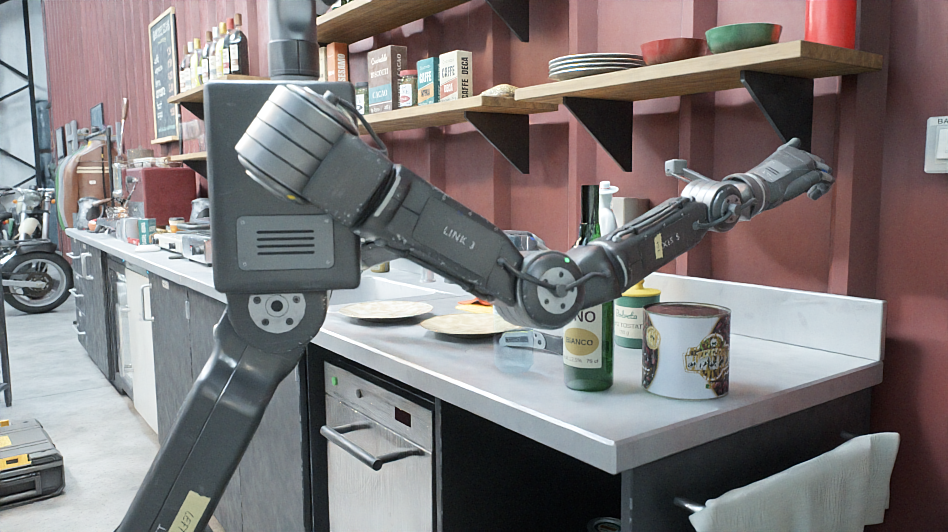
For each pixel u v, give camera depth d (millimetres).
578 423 905
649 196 1643
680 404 977
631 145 1620
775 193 997
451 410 1247
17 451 2800
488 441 1301
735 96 1446
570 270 825
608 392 1036
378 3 2089
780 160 1026
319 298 852
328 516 1762
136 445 3354
